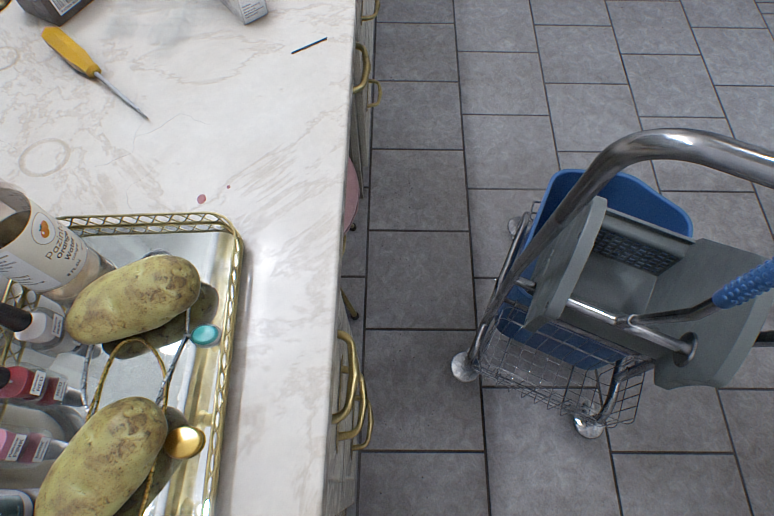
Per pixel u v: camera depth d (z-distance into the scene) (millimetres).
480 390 1216
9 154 495
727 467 1141
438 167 1524
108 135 508
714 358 593
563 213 479
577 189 421
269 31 582
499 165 1531
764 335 596
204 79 546
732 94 1682
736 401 1210
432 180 1501
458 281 1348
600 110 1641
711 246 726
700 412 1197
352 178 963
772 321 1307
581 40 1796
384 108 1632
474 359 1083
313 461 369
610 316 680
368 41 1355
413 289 1335
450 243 1402
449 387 1217
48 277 374
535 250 637
